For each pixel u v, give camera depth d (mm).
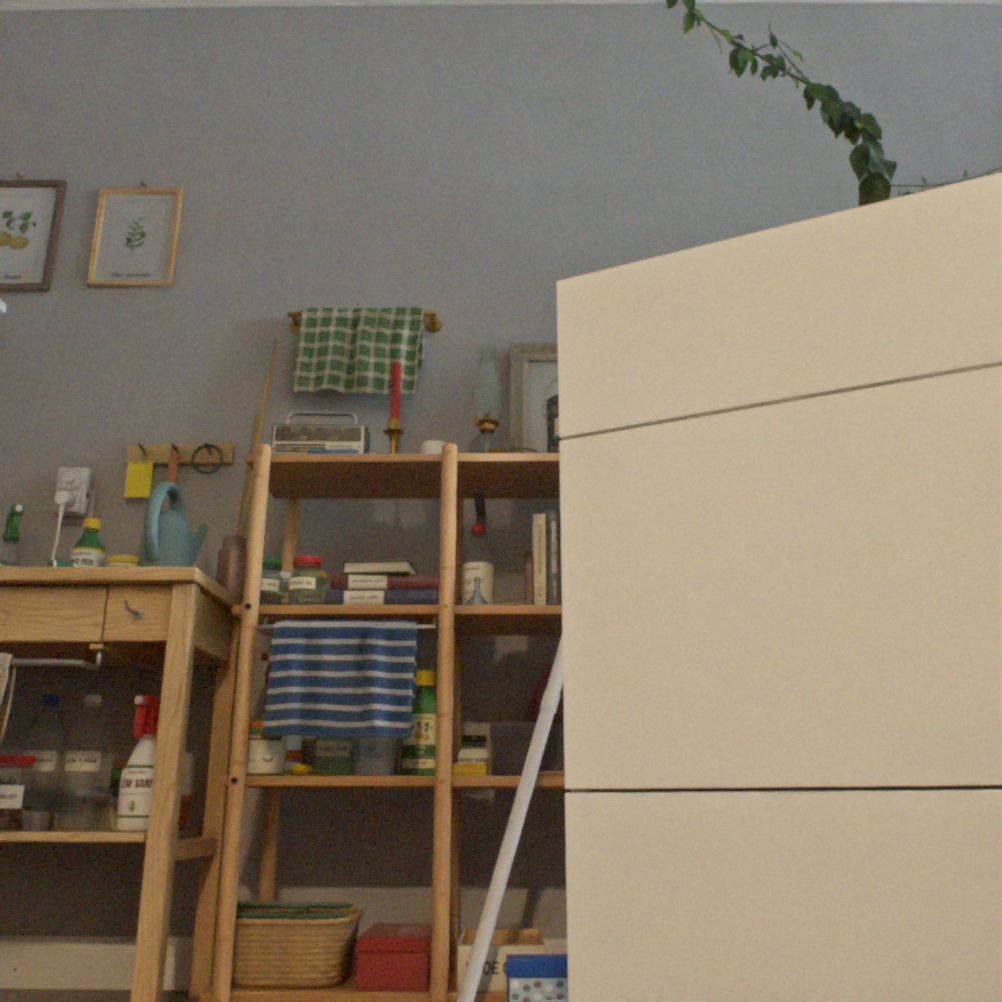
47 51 2727
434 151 2614
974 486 663
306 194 2577
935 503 671
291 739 1964
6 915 2052
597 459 798
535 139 2622
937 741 631
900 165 2588
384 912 2048
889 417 701
